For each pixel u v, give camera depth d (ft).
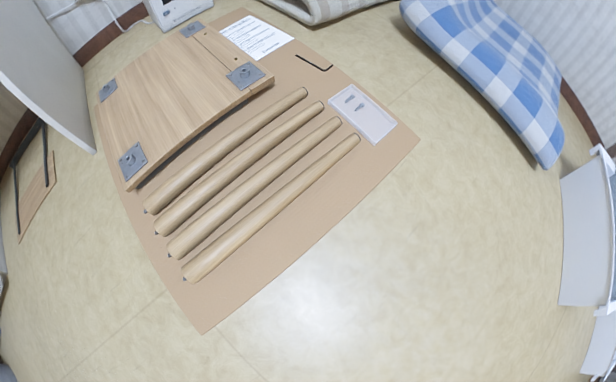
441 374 0.987
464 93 1.737
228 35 1.865
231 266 1.221
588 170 1.026
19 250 1.072
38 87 0.781
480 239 1.300
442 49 1.590
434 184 1.429
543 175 1.489
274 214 1.252
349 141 1.404
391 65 1.789
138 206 1.315
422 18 1.558
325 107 1.582
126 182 1.205
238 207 1.264
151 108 1.392
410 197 1.396
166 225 1.175
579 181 1.154
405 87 1.706
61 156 1.455
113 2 1.621
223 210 1.220
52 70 1.036
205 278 1.190
